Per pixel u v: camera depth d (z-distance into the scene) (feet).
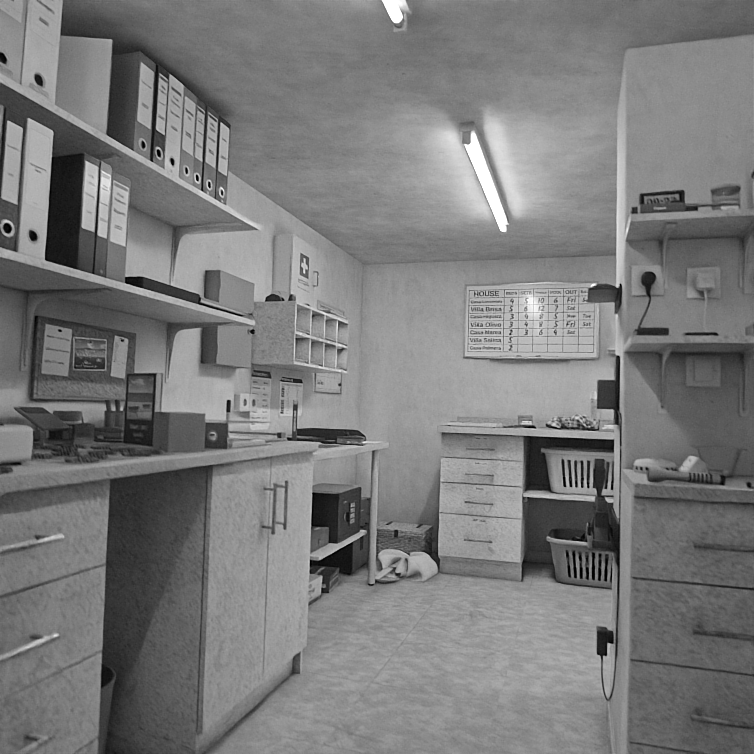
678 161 5.710
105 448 5.495
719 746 4.338
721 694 4.355
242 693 6.235
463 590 11.512
